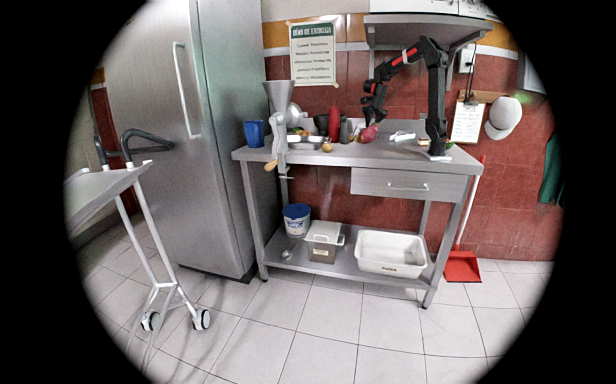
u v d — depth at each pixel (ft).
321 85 4.337
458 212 2.966
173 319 3.756
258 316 3.896
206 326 3.553
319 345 3.392
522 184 4.080
